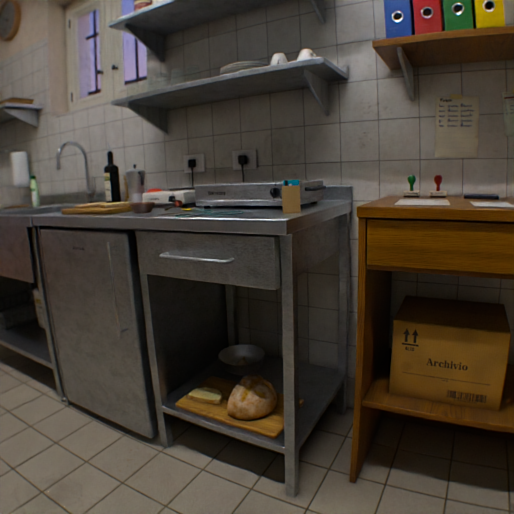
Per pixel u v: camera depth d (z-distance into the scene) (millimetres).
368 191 1456
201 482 1243
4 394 1786
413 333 1115
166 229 1171
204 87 1469
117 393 1470
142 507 1126
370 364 1220
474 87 1204
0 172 2808
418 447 1342
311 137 1532
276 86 1509
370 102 1392
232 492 1194
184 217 1132
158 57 1798
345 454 1349
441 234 945
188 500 1161
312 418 1282
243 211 1234
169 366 1505
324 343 1657
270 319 1775
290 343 1066
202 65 1726
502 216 852
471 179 1264
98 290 1409
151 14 1531
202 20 1643
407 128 1343
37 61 2359
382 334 1371
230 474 1280
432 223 952
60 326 1596
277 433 1190
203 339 1698
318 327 1659
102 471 1290
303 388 1480
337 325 1613
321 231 1306
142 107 1728
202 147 1802
